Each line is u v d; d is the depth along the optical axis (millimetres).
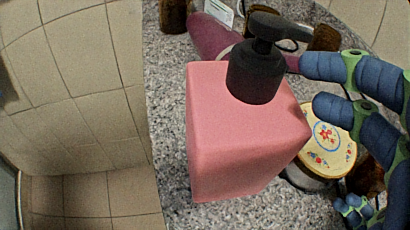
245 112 117
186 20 366
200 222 189
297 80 347
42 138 681
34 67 433
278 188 217
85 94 595
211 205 203
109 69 555
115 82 601
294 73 356
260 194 212
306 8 518
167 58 358
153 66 341
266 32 86
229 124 113
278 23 87
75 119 667
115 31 467
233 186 167
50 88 519
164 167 228
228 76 117
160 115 275
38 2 292
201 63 149
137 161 1033
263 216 195
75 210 850
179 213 194
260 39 96
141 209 928
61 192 898
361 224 134
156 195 988
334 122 72
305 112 221
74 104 611
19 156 717
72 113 639
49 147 743
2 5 183
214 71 139
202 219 192
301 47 433
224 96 123
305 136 115
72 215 825
